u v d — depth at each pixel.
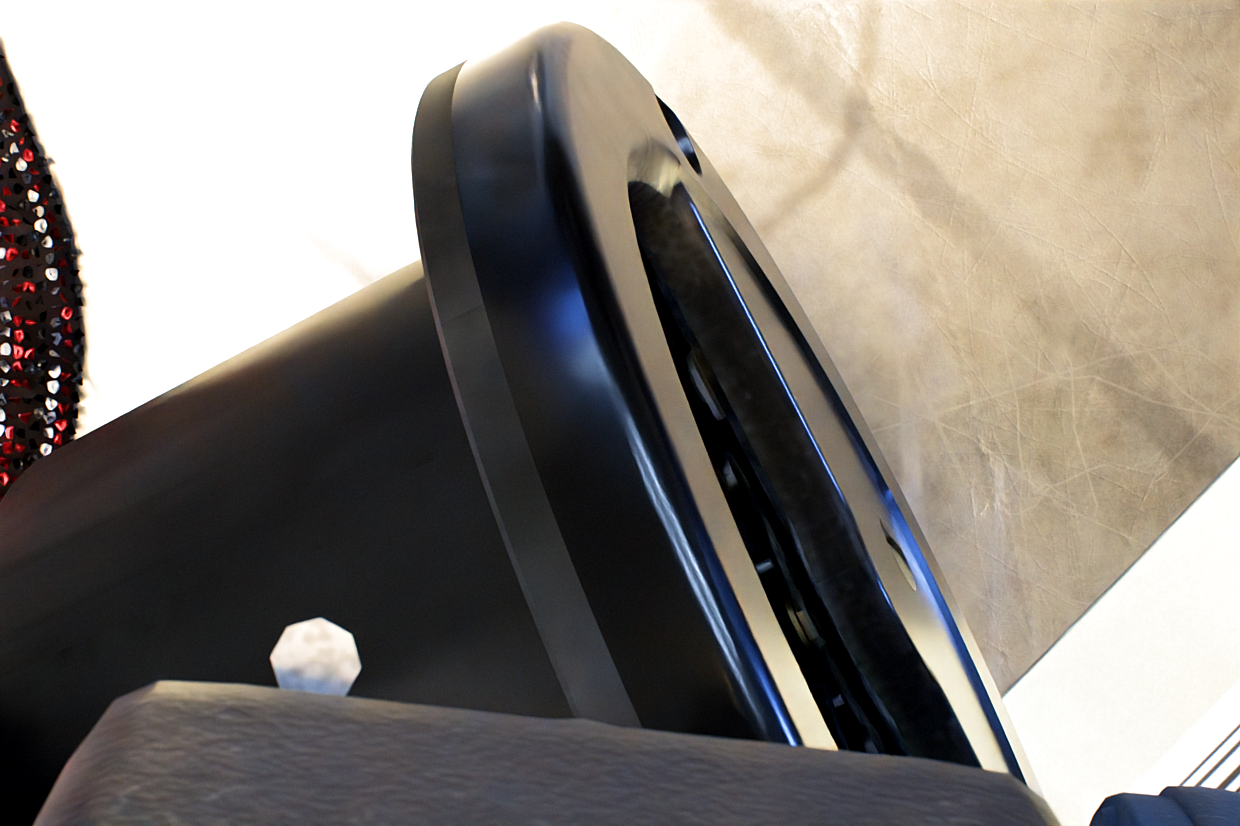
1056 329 0.301
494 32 0.292
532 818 0.056
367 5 0.291
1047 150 0.297
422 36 0.291
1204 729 0.309
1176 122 0.298
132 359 0.296
